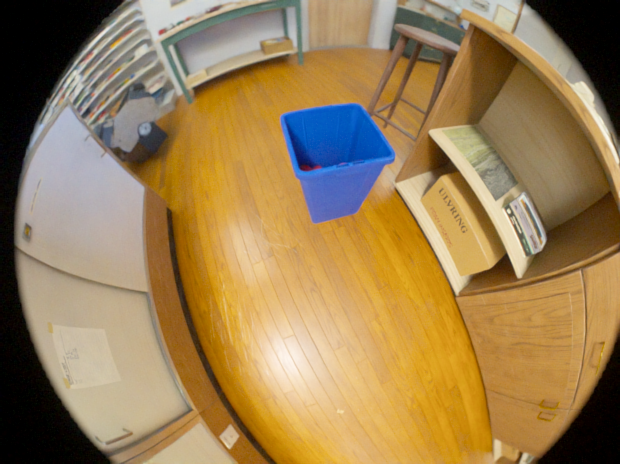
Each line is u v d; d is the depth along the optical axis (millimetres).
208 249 843
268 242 861
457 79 322
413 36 334
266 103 1209
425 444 505
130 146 715
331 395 646
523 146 418
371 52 1713
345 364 696
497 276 527
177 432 229
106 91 604
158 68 925
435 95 500
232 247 849
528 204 360
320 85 1303
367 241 870
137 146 812
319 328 747
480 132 558
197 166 1010
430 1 809
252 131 1098
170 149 1081
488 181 467
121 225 439
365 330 745
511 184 475
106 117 865
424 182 860
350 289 801
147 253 563
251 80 1371
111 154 387
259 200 929
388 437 550
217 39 1042
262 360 692
